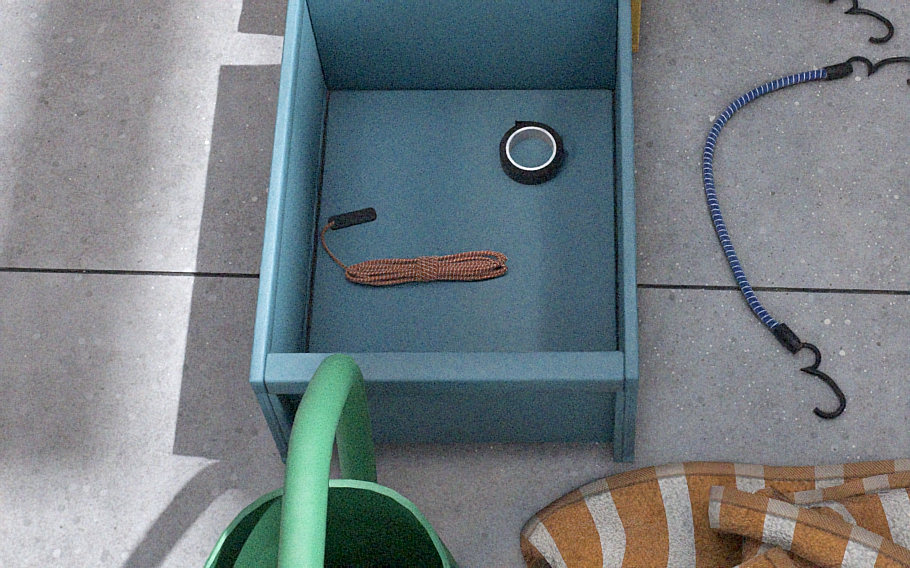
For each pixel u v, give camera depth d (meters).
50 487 1.346
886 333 1.416
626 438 1.305
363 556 1.230
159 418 1.375
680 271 1.444
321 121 1.490
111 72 1.543
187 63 1.548
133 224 1.465
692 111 1.525
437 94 1.516
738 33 1.567
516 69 1.496
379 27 1.441
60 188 1.482
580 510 1.326
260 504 1.060
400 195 1.464
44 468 1.354
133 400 1.383
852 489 1.325
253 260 1.448
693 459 1.360
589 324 1.404
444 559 1.042
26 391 1.387
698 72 1.546
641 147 1.505
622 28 1.363
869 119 1.521
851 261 1.449
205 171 1.491
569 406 1.295
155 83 1.537
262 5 1.581
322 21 1.433
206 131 1.512
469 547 1.323
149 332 1.414
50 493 1.343
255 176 1.489
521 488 1.347
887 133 1.514
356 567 1.238
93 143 1.505
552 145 1.480
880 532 1.294
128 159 1.497
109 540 1.325
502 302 1.413
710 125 1.517
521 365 1.216
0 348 1.406
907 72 1.546
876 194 1.482
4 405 1.381
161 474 1.352
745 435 1.370
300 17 1.379
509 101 1.513
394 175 1.474
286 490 0.964
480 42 1.461
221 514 1.335
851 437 1.370
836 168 1.495
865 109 1.526
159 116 1.520
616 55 1.488
